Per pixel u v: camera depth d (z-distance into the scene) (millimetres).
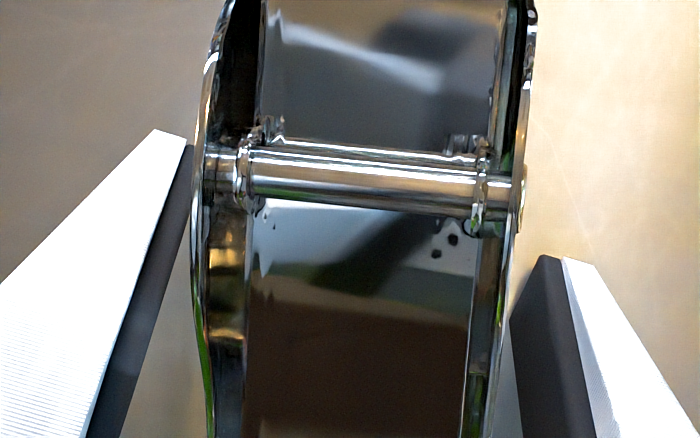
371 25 87
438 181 85
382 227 90
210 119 83
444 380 94
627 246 116
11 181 122
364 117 89
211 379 92
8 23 120
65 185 122
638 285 117
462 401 94
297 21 88
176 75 119
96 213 91
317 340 94
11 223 123
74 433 68
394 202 86
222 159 87
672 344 117
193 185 83
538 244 117
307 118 89
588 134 115
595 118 115
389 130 89
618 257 116
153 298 87
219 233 90
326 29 88
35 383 70
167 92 119
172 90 119
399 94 88
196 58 118
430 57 87
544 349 102
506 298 82
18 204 123
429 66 87
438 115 88
